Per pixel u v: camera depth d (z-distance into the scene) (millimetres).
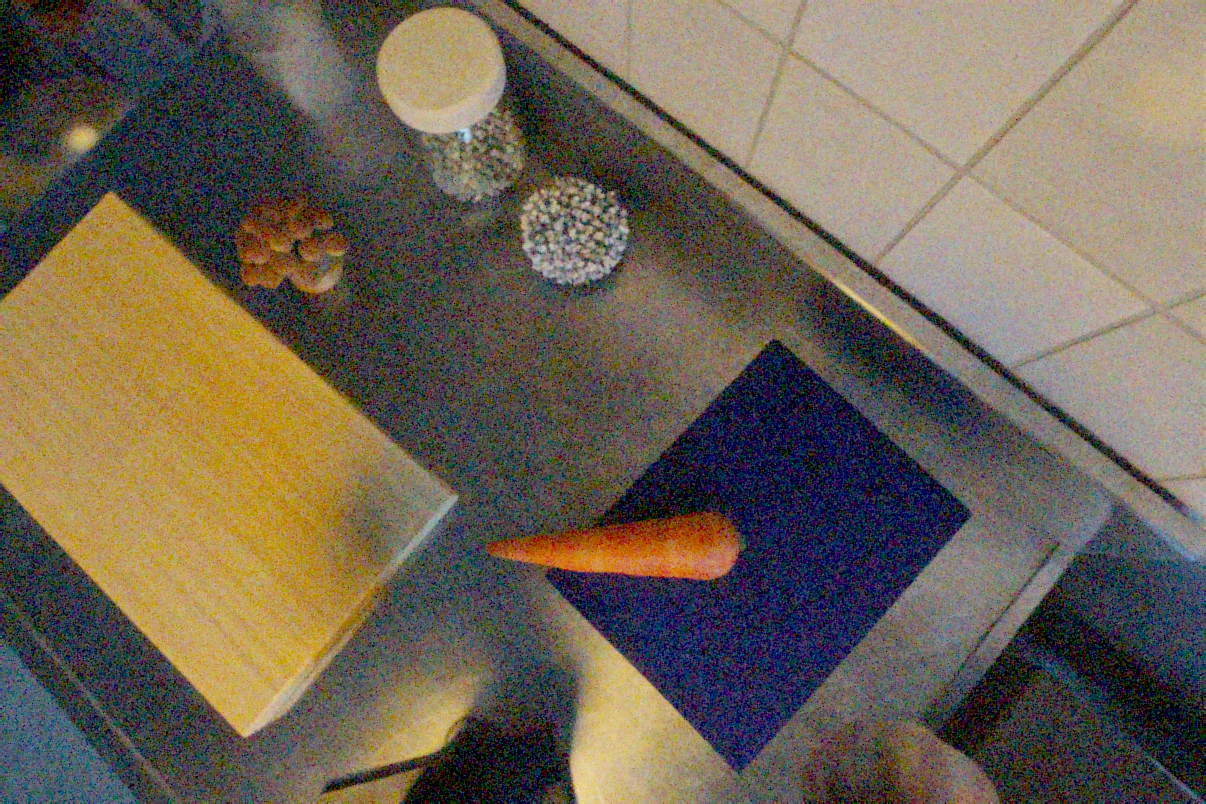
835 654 418
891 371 408
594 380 467
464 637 439
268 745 434
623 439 458
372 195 505
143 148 527
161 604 432
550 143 504
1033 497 404
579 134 461
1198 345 254
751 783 411
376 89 523
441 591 446
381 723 432
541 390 468
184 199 516
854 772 167
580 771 419
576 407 464
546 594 441
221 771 433
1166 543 338
